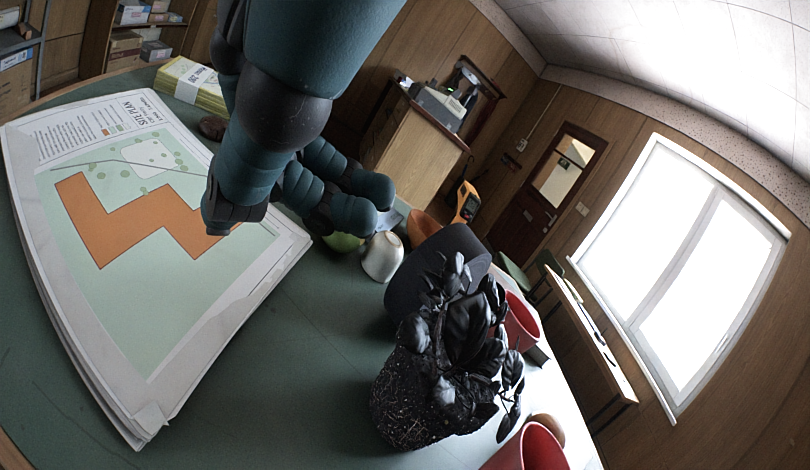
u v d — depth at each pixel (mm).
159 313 174
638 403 1304
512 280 968
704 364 1004
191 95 418
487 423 356
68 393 81
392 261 429
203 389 174
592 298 2081
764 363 495
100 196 178
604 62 2410
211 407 169
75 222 141
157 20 1402
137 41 1265
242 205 58
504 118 4296
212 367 192
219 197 54
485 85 4028
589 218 2398
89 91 235
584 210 2470
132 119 273
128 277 167
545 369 614
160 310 176
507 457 215
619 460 1258
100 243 157
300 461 187
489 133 4404
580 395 1813
